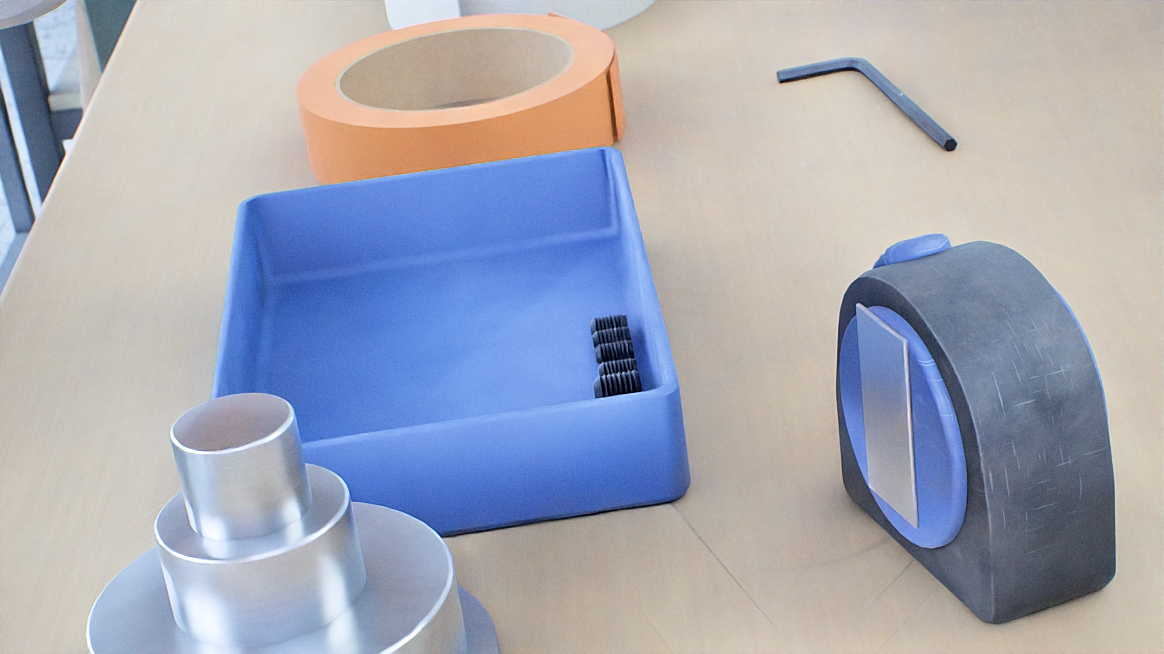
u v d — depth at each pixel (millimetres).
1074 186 697
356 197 673
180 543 463
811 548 531
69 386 641
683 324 639
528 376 614
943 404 478
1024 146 728
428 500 543
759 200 710
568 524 551
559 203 683
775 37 838
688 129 767
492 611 520
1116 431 565
